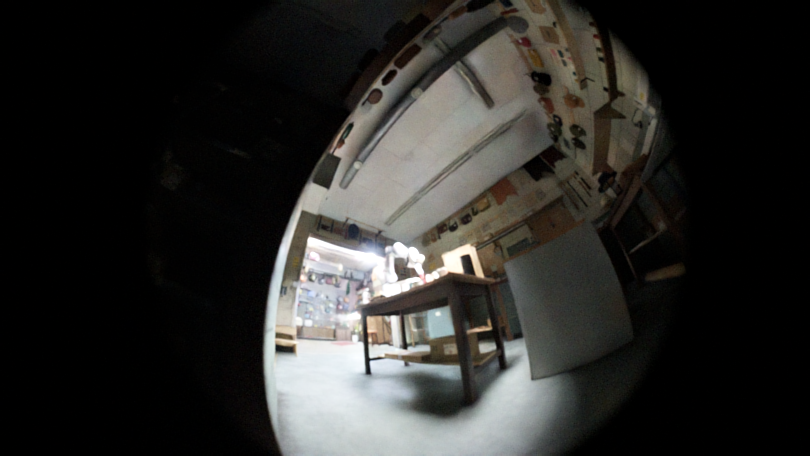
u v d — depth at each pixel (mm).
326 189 978
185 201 216
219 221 375
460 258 1199
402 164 2634
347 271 5498
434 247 4041
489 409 380
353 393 674
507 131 2203
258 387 141
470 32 963
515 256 879
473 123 2099
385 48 741
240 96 503
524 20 481
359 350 2716
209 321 199
